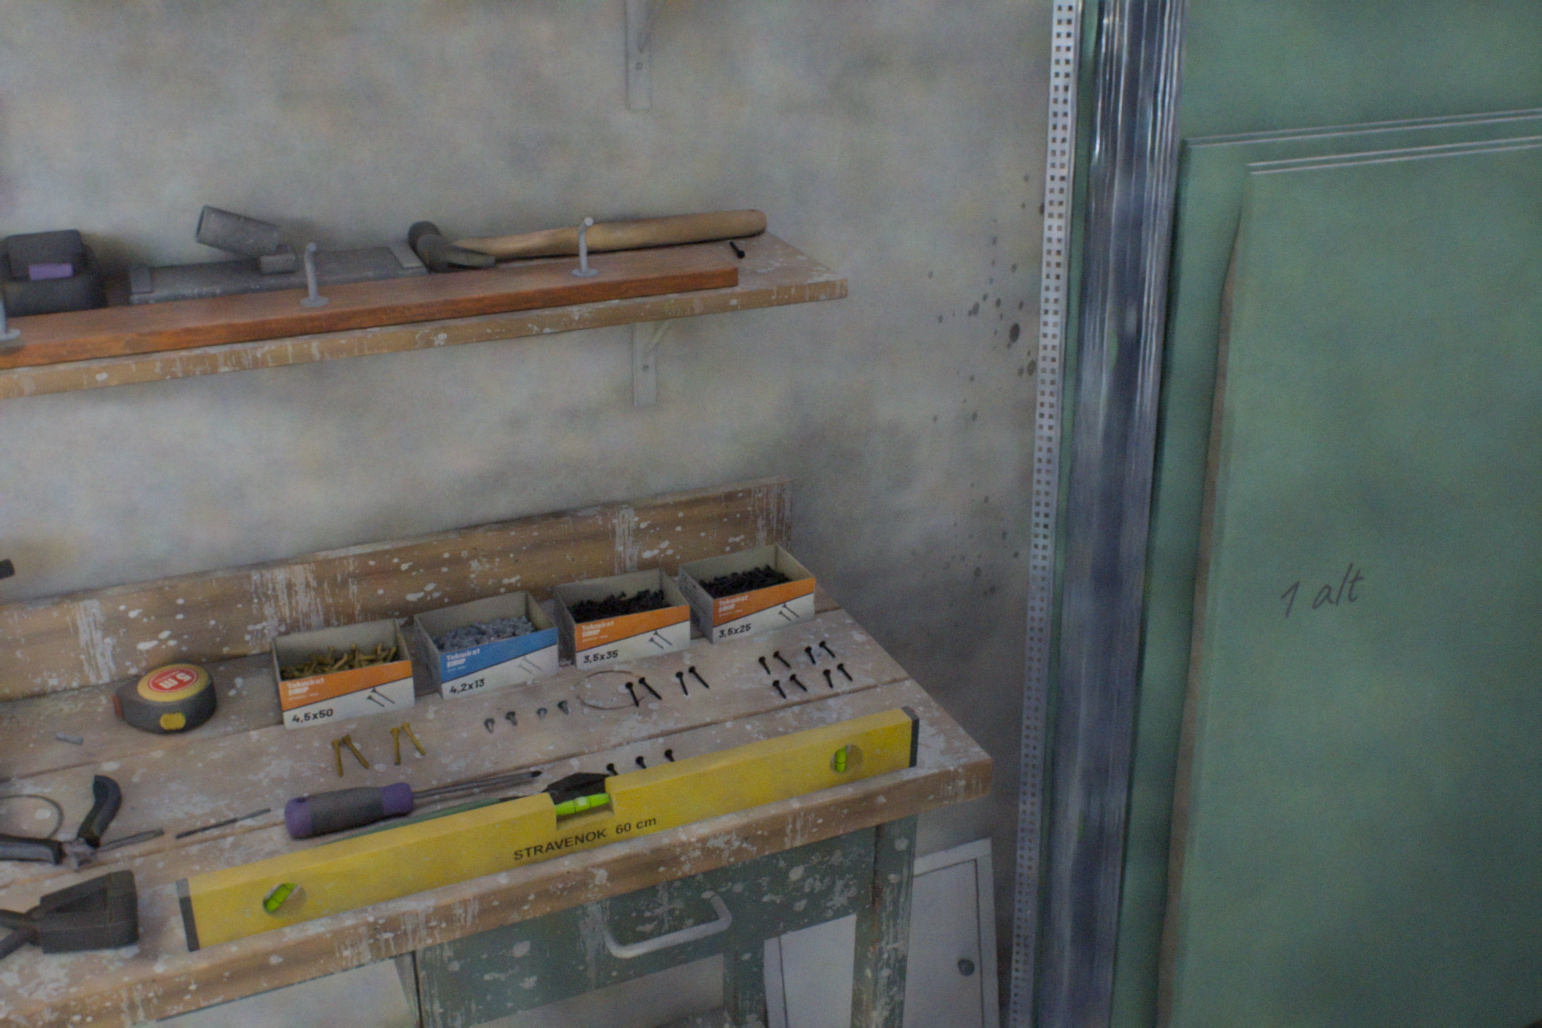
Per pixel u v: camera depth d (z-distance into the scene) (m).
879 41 1.519
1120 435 1.683
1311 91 1.641
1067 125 1.507
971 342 1.712
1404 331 1.623
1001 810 2.039
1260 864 1.799
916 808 1.320
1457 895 1.981
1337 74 1.648
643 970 1.317
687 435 1.608
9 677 1.381
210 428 1.396
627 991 1.889
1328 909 1.879
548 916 1.249
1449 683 1.839
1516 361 1.710
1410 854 1.913
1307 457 1.622
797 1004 1.948
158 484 1.397
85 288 1.174
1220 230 1.622
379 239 1.391
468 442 1.507
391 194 1.379
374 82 1.335
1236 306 1.541
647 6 1.403
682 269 1.288
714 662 1.476
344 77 1.323
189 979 1.086
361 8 1.306
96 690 1.410
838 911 1.387
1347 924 1.904
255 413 1.408
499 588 1.553
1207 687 1.677
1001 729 1.978
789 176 1.537
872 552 1.773
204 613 1.433
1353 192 1.533
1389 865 1.902
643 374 1.552
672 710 1.397
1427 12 1.670
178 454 1.393
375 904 1.146
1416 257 1.597
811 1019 1.961
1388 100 1.689
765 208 1.540
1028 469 1.821
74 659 1.399
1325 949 1.902
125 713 1.352
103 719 1.367
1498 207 1.623
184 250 1.325
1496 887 2.012
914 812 1.321
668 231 1.405
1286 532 1.644
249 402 1.401
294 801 1.213
